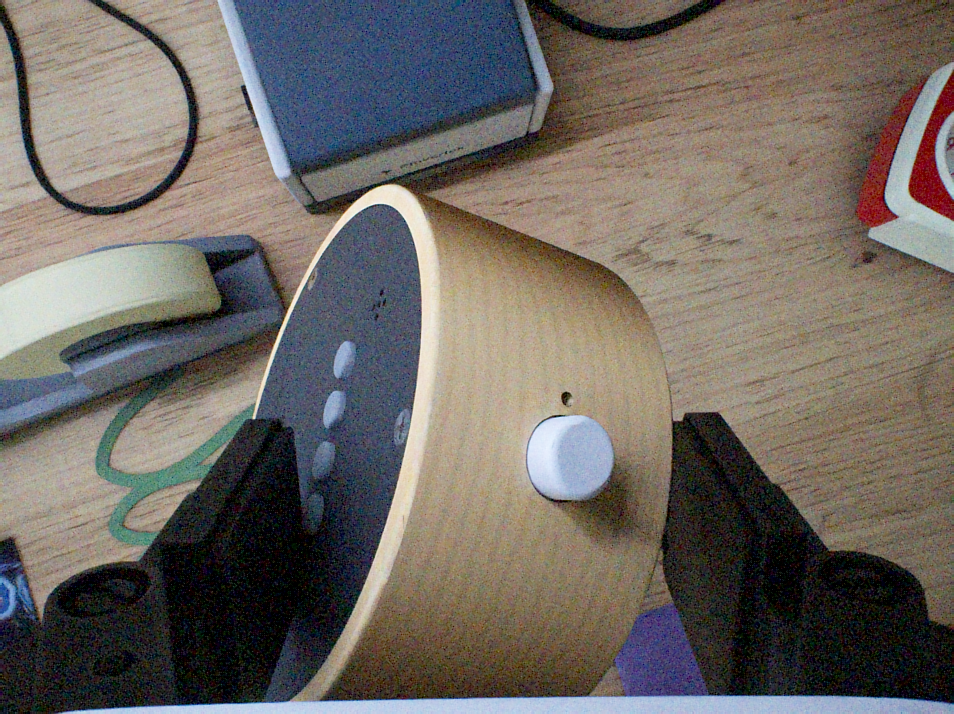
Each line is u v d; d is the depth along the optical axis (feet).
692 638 0.392
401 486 0.350
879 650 0.253
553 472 0.358
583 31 1.359
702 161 1.370
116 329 1.042
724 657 0.339
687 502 0.397
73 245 1.327
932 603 1.353
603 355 0.417
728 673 0.334
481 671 0.388
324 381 0.488
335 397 0.446
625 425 0.406
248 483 0.358
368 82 1.065
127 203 1.321
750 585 0.318
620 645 0.413
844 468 1.357
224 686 0.329
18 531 1.305
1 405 1.261
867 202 1.281
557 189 1.359
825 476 1.355
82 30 1.342
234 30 1.103
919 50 1.391
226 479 0.353
